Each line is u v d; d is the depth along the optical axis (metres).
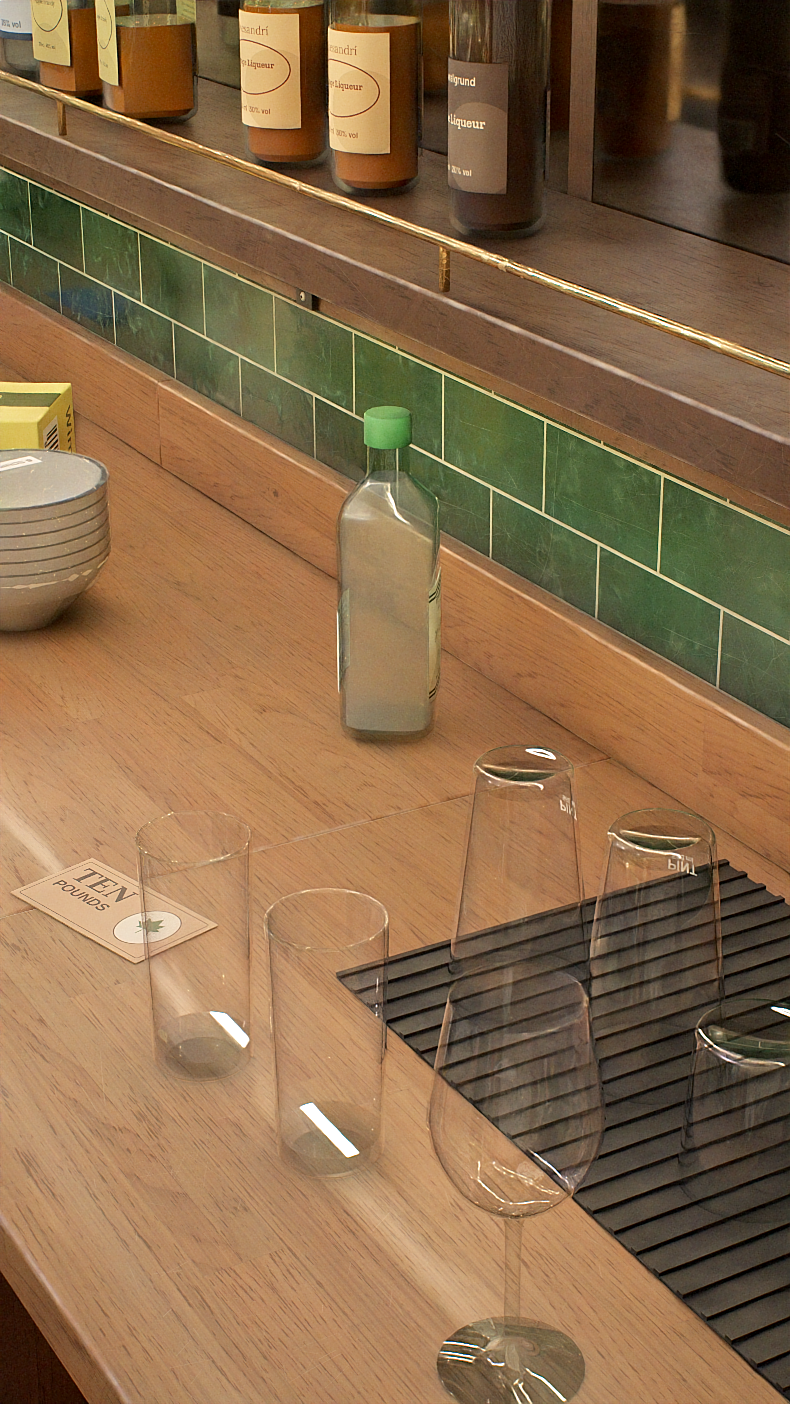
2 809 1.660
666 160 1.551
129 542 2.167
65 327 2.530
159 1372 1.110
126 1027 1.392
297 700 1.833
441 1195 1.237
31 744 1.760
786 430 1.141
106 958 1.467
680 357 1.263
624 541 1.692
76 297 2.532
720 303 1.370
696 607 1.629
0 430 2.075
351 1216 1.221
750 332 1.310
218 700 1.834
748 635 1.582
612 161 1.605
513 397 1.781
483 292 1.397
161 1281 1.173
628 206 1.599
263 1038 1.380
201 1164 1.264
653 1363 1.114
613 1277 1.174
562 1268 1.180
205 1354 1.122
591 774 1.707
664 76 1.534
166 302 2.323
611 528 1.703
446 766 1.721
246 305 2.164
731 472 1.171
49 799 1.674
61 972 1.452
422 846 1.604
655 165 1.563
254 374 2.179
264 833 1.624
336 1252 1.193
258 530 2.196
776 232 1.466
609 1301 1.156
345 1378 1.105
